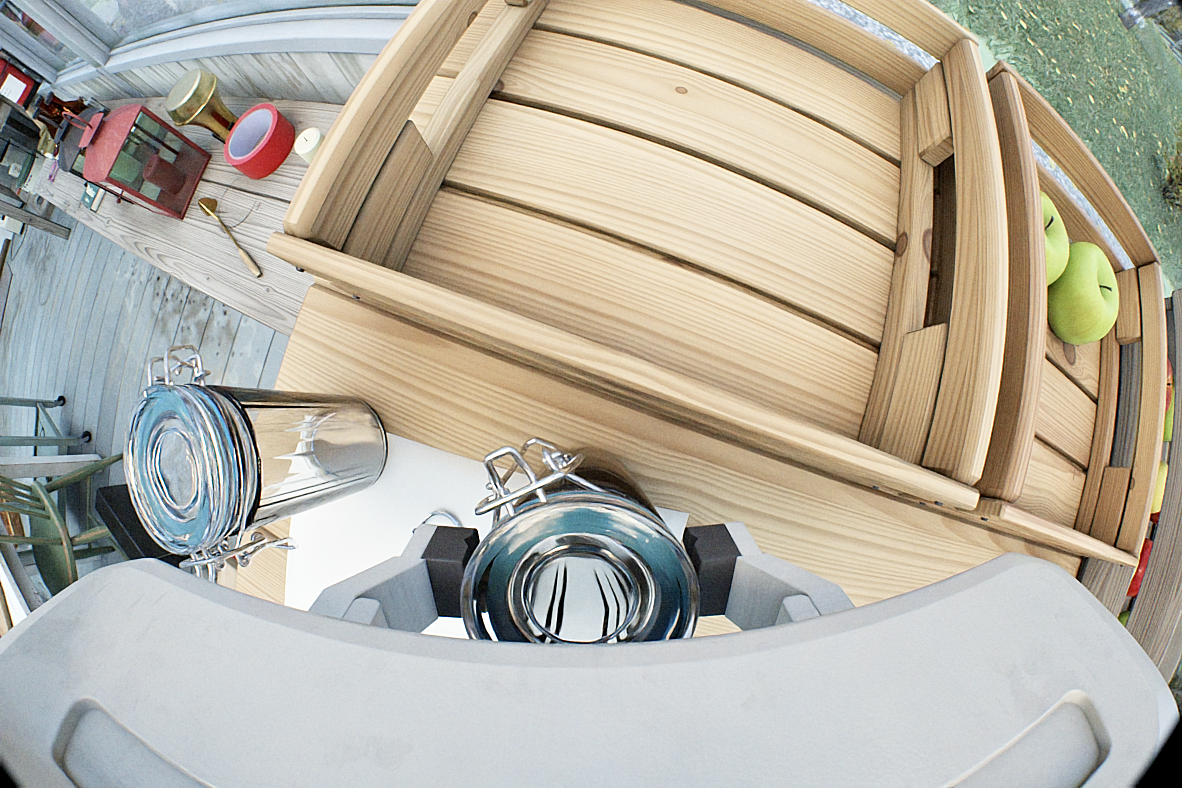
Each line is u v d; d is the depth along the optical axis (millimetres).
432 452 206
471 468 205
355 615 66
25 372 1027
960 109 144
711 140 211
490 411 208
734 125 212
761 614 80
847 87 215
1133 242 135
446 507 203
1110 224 148
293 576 200
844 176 208
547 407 207
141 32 468
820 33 199
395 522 203
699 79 215
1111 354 176
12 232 1041
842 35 192
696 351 200
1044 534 107
